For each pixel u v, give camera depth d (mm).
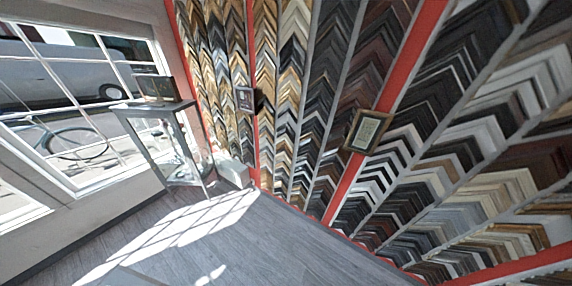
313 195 1477
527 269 794
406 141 805
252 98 1193
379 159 942
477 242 840
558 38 442
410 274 1295
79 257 1328
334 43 767
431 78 634
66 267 1258
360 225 1333
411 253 1108
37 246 1167
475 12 499
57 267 1253
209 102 1752
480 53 534
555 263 713
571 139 512
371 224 1226
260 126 1419
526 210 667
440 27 569
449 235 915
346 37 732
